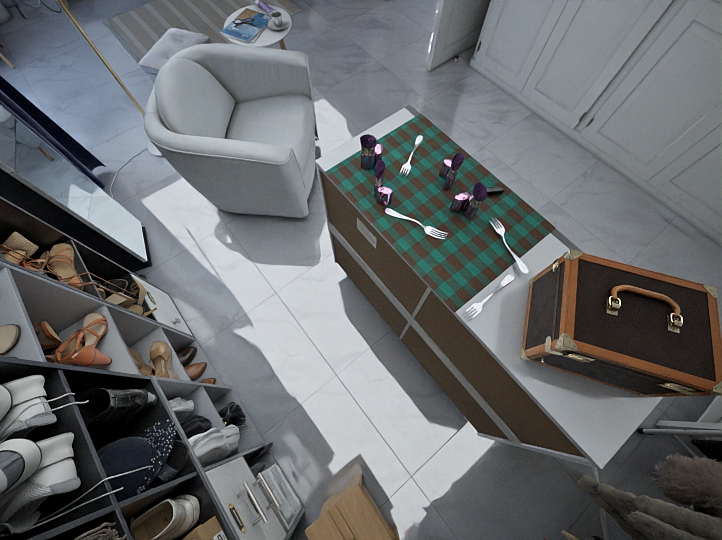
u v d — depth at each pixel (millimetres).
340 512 1147
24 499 568
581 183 2212
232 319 1853
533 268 904
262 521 1077
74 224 1509
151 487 909
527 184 2211
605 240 2039
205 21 2933
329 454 1585
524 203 988
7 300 796
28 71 2690
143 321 1366
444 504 1502
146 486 858
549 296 752
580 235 2054
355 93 2566
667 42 1667
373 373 1732
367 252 1213
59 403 697
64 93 2585
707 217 1975
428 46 2786
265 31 1988
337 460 1574
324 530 1126
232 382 1718
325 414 1655
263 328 1831
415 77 2635
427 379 1719
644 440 1601
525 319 843
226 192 1796
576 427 747
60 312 1053
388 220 967
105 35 2870
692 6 1529
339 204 1146
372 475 1549
